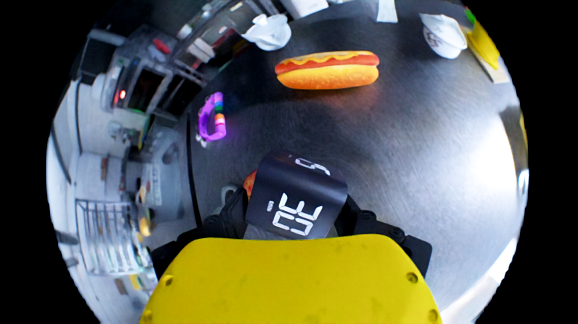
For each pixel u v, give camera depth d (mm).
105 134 1442
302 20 247
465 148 103
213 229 73
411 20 126
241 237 101
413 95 146
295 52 241
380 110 169
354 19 189
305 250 51
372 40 174
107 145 1685
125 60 472
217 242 55
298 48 239
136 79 784
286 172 94
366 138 176
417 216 135
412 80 146
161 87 1085
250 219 104
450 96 113
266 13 1253
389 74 163
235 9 752
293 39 248
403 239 64
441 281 90
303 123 218
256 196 98
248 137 262
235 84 303
